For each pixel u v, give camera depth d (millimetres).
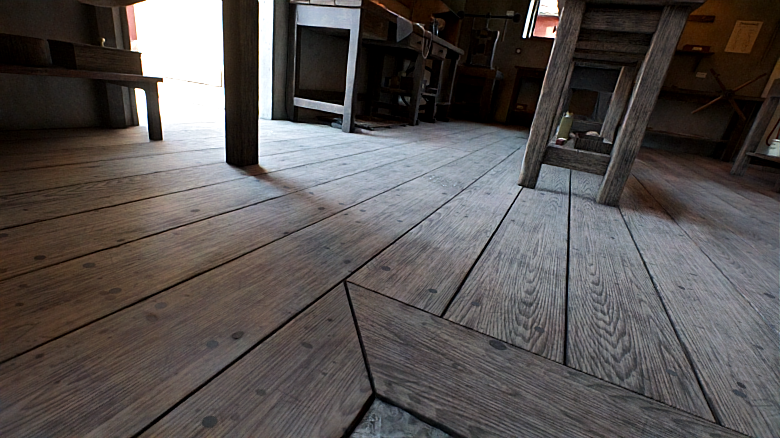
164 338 514
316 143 2072
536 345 612
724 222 1601
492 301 725
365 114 3842
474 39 5361
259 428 406
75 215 834
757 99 4360
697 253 1165
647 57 1407
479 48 5374
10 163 1097
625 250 1101
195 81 2853
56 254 676
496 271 853
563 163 1653
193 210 951
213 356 495
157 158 1358
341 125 2760
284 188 1225
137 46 4572
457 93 5874
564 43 1508
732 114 4737
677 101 5028
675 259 1087
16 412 387
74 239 735
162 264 692
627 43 1492
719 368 620
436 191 1447
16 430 369
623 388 547
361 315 625
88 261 668
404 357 543
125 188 1031
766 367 641
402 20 2818
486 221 1182
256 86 1356
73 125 1638
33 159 1159
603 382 549
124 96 1792
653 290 869
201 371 469
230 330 547
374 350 548
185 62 2861
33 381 424
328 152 1880
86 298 572
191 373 464
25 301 548
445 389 495
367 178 1494
